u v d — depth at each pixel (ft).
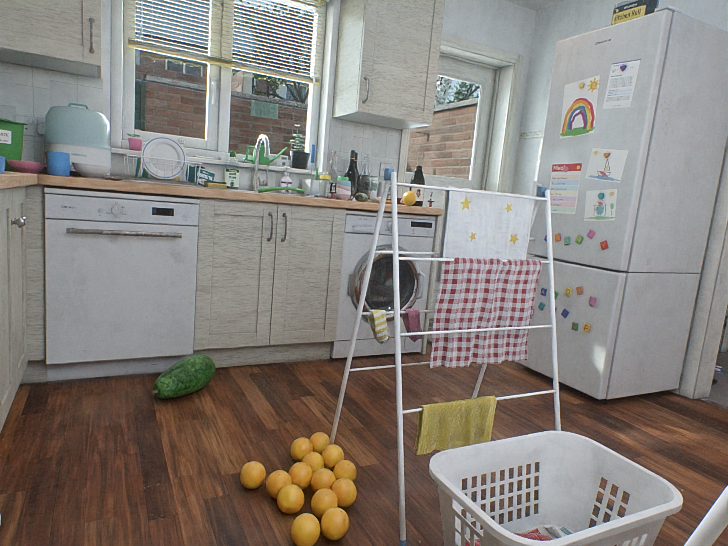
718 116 8.177
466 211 5.088
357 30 9.294
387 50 9.370
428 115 9.986
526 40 12.238
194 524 4.504
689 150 7.994
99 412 6.452
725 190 8.451
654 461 6.470
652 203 7.811
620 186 7.766
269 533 4.468
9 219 5.362
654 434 7.289
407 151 11.220
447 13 11.118
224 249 7.910
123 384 7.375
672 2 9.330
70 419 6.211
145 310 7.433
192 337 7.817
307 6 10.057
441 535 4.646
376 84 9.387
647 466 6.320
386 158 11.036
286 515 4.732
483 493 5.385
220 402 7.044
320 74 10.413
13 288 5.631
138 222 7.176
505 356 5.329
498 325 5.212
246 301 8.221
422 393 8.027
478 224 5.192
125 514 4.562
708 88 7.933
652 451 6.745
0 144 6.858
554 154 8.894
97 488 4.903
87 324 7.114
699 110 7.929
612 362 8.091
